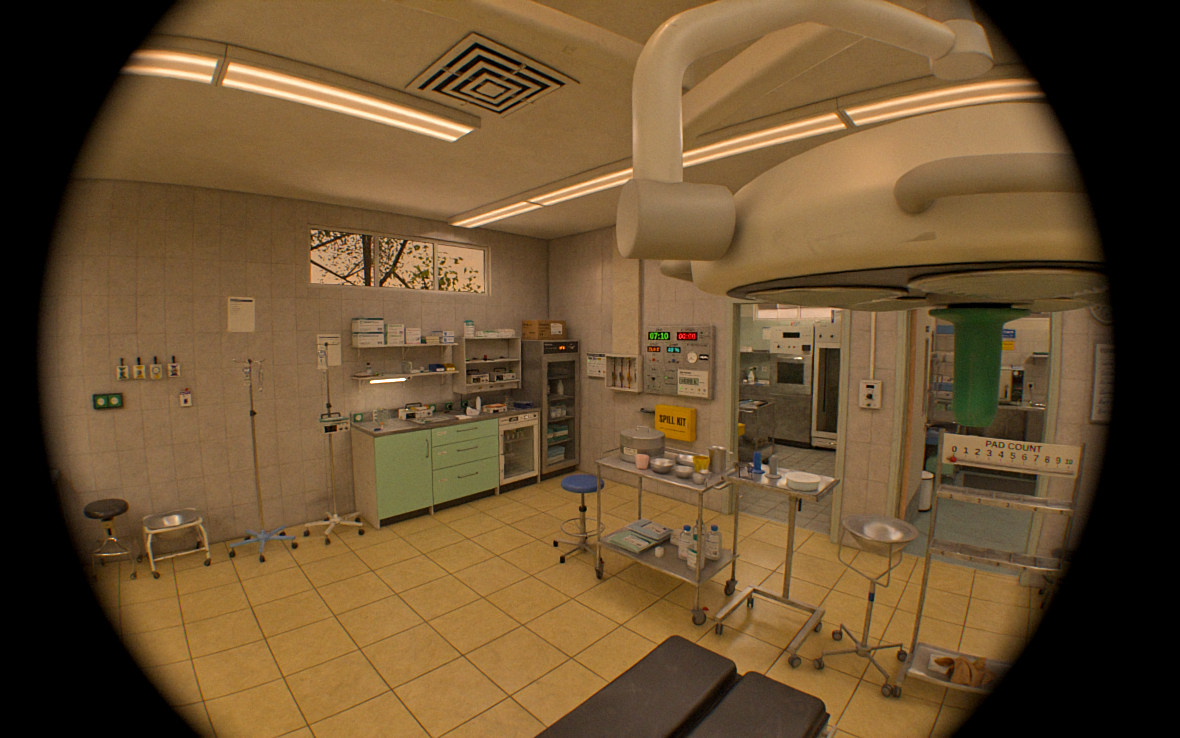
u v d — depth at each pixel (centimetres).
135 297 313.4
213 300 353.5
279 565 329.8
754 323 795.8
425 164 323.6
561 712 202.5
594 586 317.3
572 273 576.5
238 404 369.9
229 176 322.8
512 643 254.3
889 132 26.6
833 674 218.3
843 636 249.0
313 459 415.3
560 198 392.2
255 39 163.2
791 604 268.4
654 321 492.1
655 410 482.8
